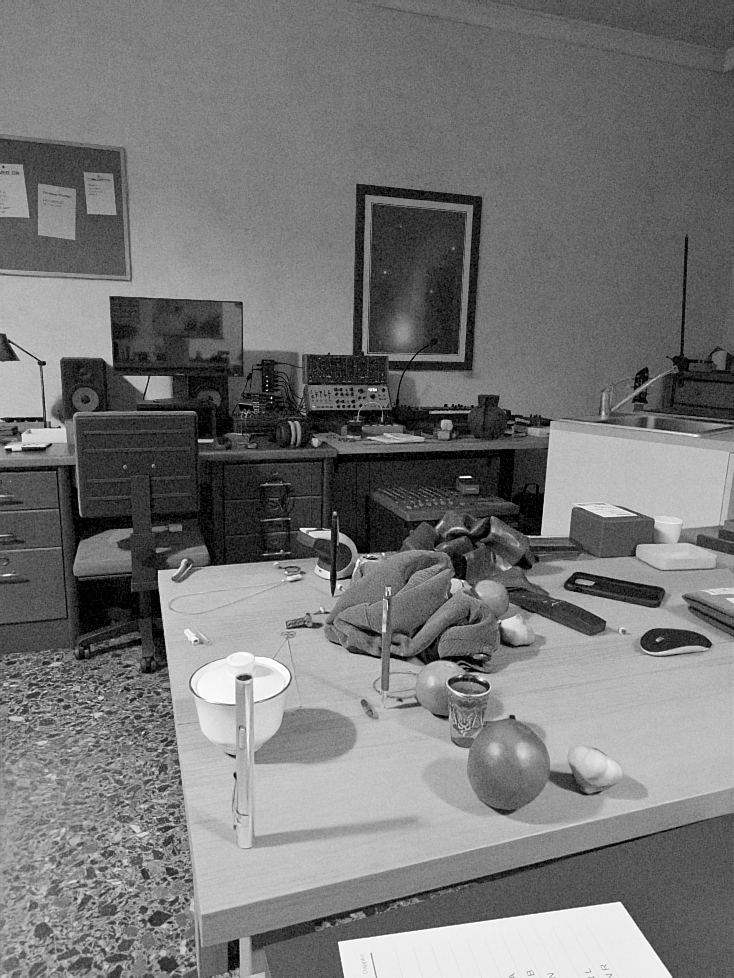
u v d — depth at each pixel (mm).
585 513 1355
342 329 3475
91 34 2861
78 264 3018
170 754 1956
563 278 3820
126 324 2791
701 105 3870
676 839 566
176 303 2836
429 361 3647
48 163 2900
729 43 3669
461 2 3267
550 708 767
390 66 3277
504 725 593
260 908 497
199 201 3132
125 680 2367
